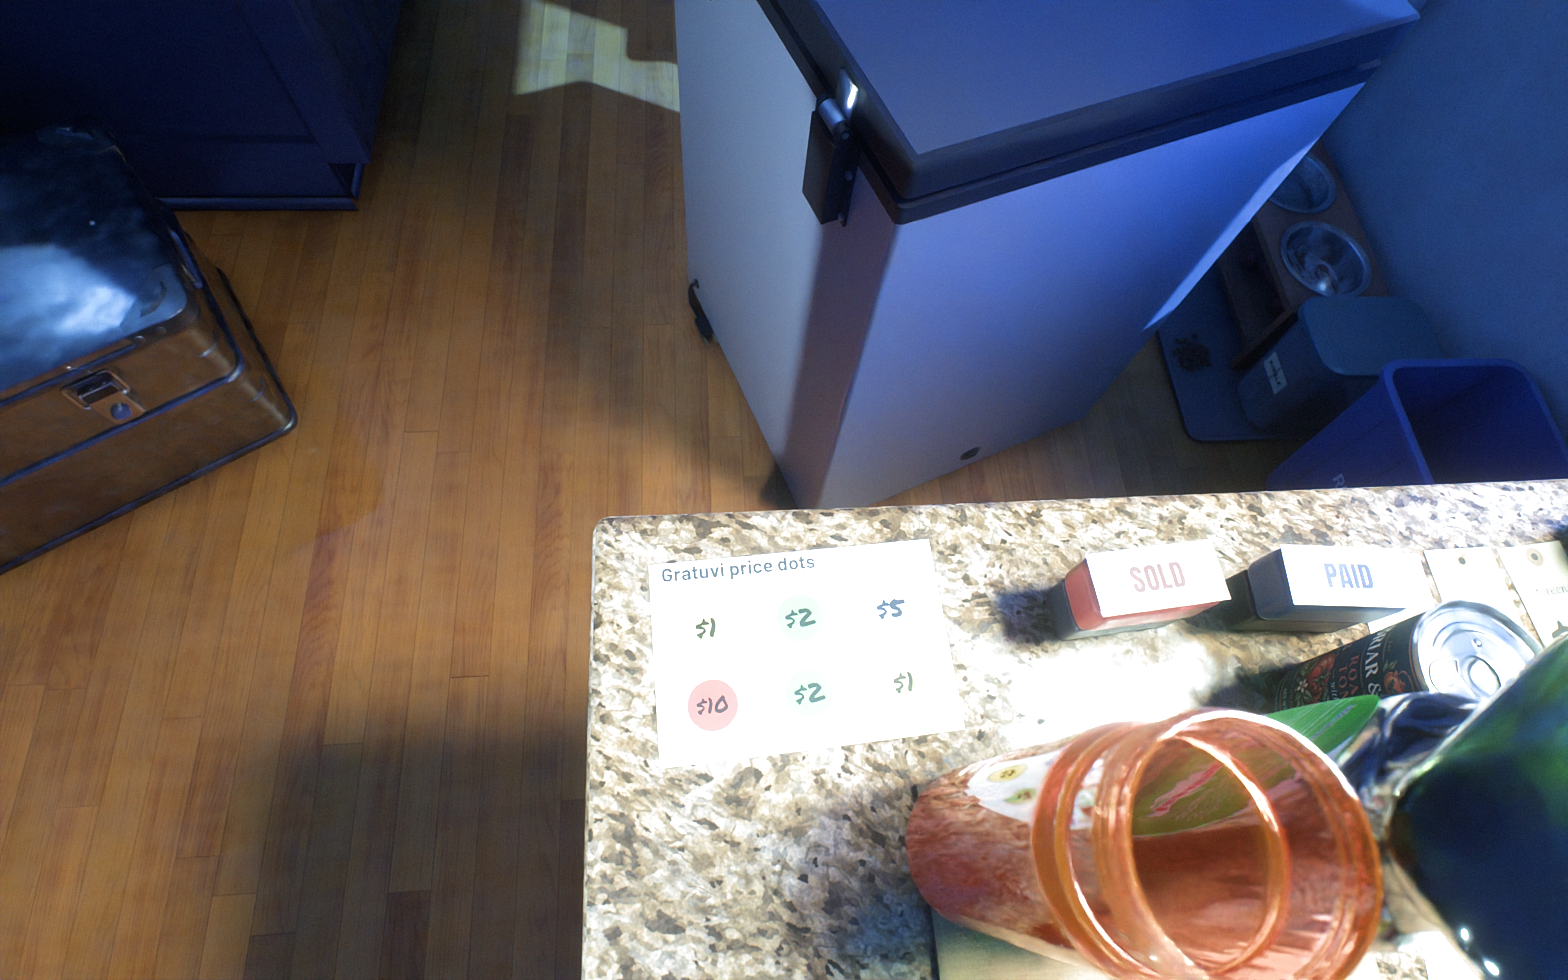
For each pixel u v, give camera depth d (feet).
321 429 4.562
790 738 1.323
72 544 4.163
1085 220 2.793
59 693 3.871
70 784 3.720
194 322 3.592
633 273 5.203
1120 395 5.200
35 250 3.564
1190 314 5.512
